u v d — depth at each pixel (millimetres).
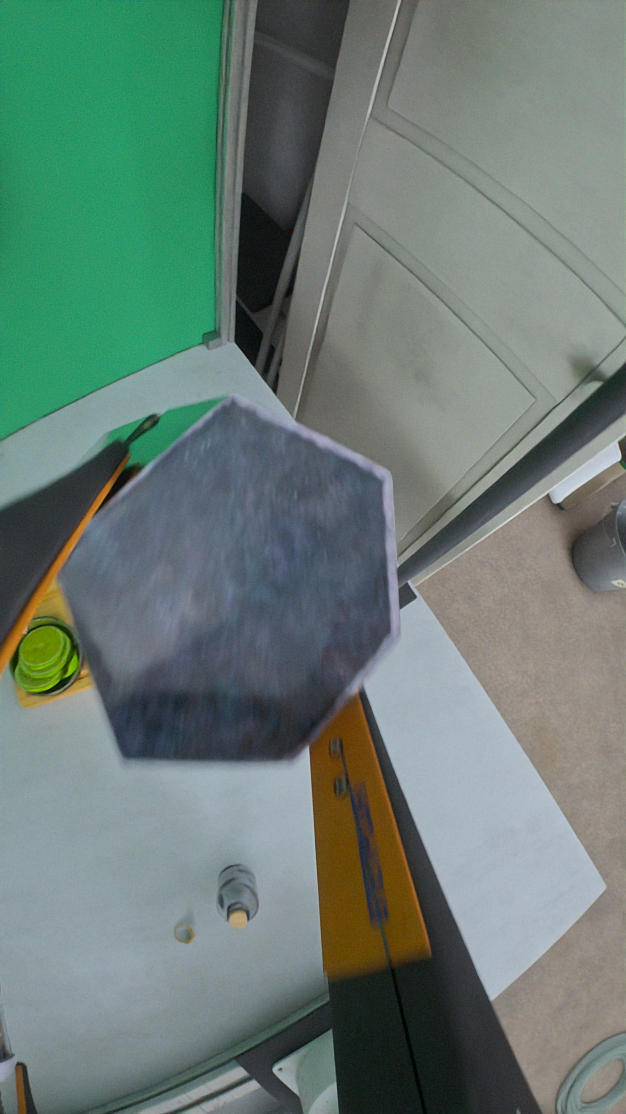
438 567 855
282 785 463
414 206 439
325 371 794
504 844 473
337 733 109
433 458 692
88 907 396
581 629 1377
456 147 352
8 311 382
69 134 265
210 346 596
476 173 359
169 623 83
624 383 170
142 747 85
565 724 1278
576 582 1423
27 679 420
